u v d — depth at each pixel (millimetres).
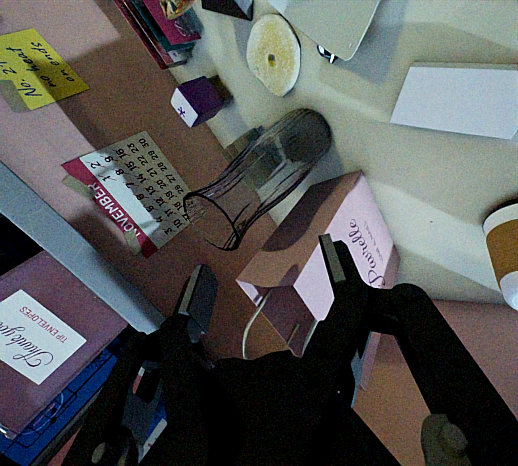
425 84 207
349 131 287
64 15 305
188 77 373
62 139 281
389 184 300
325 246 121
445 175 259
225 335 368
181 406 77
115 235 299
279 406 65
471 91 195
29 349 250
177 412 76
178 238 351
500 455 51
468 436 55
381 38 220
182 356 92
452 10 188
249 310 401
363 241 286
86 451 82
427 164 262
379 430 288
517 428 53
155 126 356
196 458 63
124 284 263
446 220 289
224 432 72
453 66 196
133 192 320
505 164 228
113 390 96
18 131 259
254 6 261
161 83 374
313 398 66
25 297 254
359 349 94
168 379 86
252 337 383
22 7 280
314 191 343
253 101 335
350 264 112
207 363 111
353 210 278
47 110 277
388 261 330
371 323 94
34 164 262
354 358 82
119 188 310
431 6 193
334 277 104
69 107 291
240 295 402
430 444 61
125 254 303
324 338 78
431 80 204
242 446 68
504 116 194
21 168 255
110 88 324
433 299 376
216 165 416
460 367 65
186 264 352
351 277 105
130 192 318
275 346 385
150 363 114
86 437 85
